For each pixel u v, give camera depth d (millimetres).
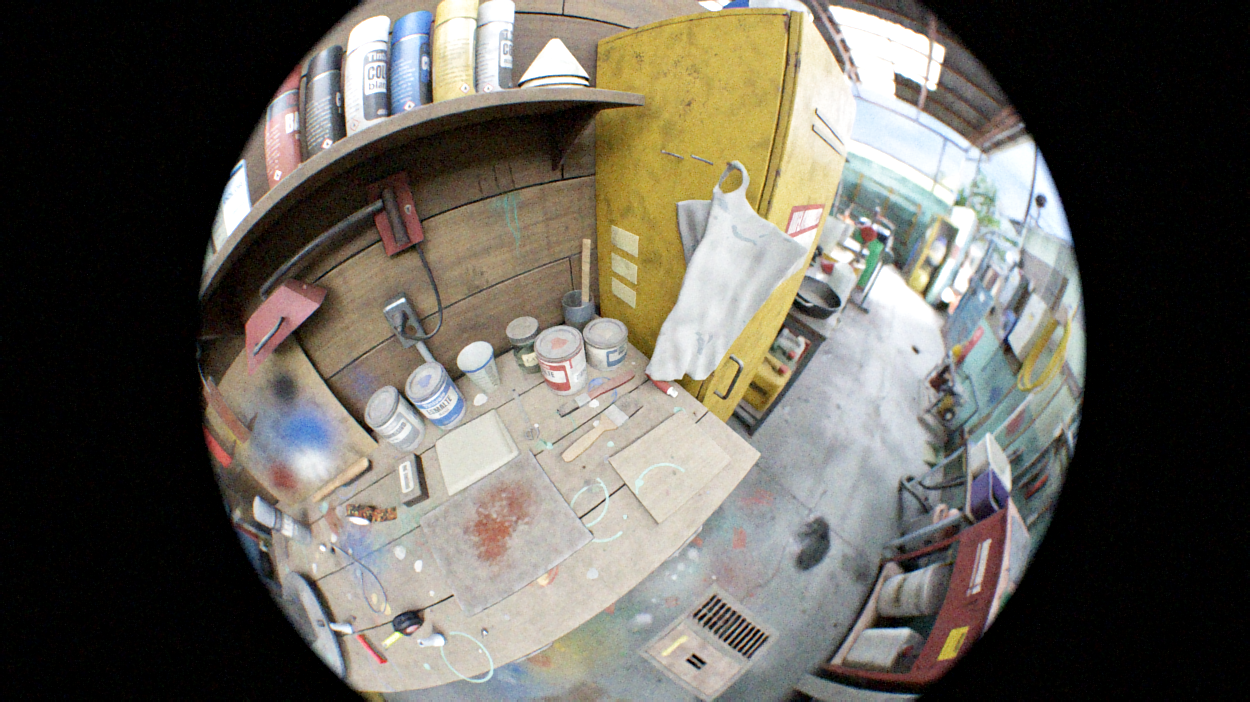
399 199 274
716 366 529
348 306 302
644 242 541
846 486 1193
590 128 460
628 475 463
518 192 458
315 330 251
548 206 526
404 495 342
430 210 350
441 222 380
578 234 629
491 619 243
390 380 447
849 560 860
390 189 240
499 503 396
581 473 470
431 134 257
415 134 200
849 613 621
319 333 261
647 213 492
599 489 450
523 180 448
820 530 1026
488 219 448
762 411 1453
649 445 510
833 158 386
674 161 381
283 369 185
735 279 401
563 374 540
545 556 342
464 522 355
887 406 1617
